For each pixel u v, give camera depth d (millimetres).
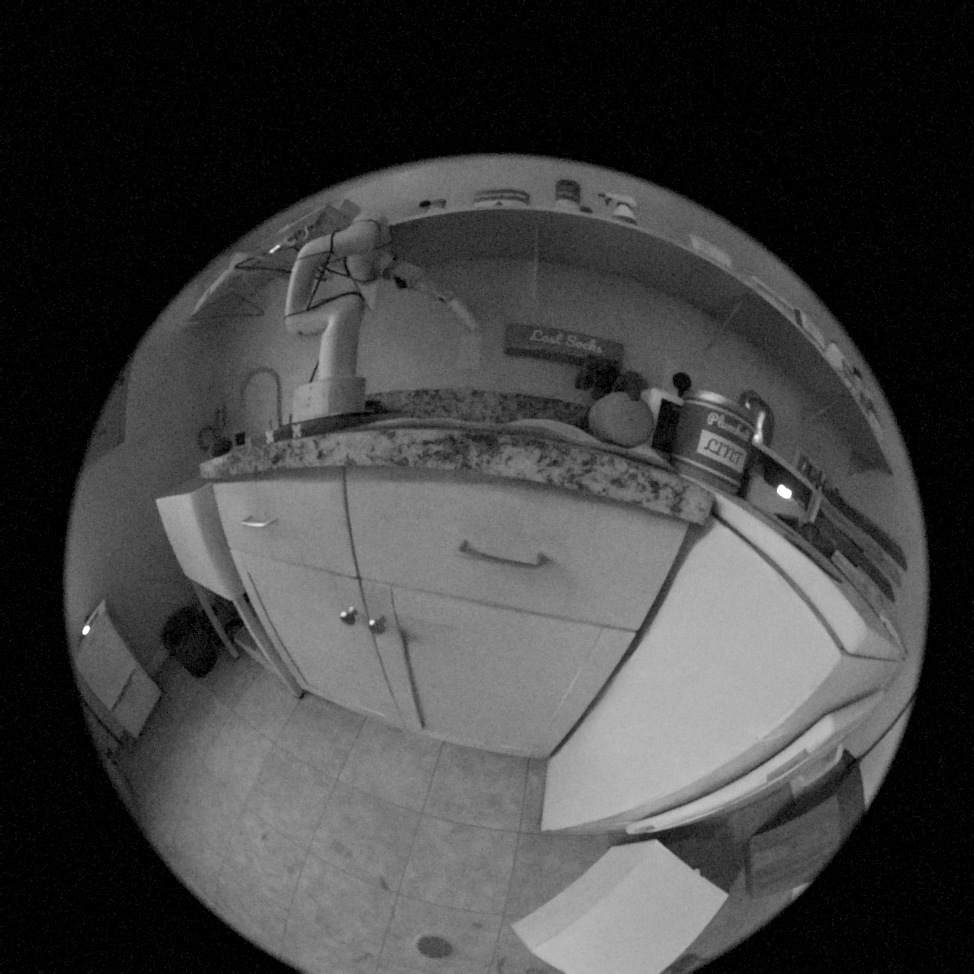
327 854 394
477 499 297
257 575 467
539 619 384
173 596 732
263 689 799
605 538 297
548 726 569
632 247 180
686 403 326
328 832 459
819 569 94
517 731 620
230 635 945
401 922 262
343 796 580
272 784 513
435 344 585
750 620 169
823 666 75
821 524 299
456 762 764
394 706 646
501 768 763
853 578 190
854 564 373
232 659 851
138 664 338
